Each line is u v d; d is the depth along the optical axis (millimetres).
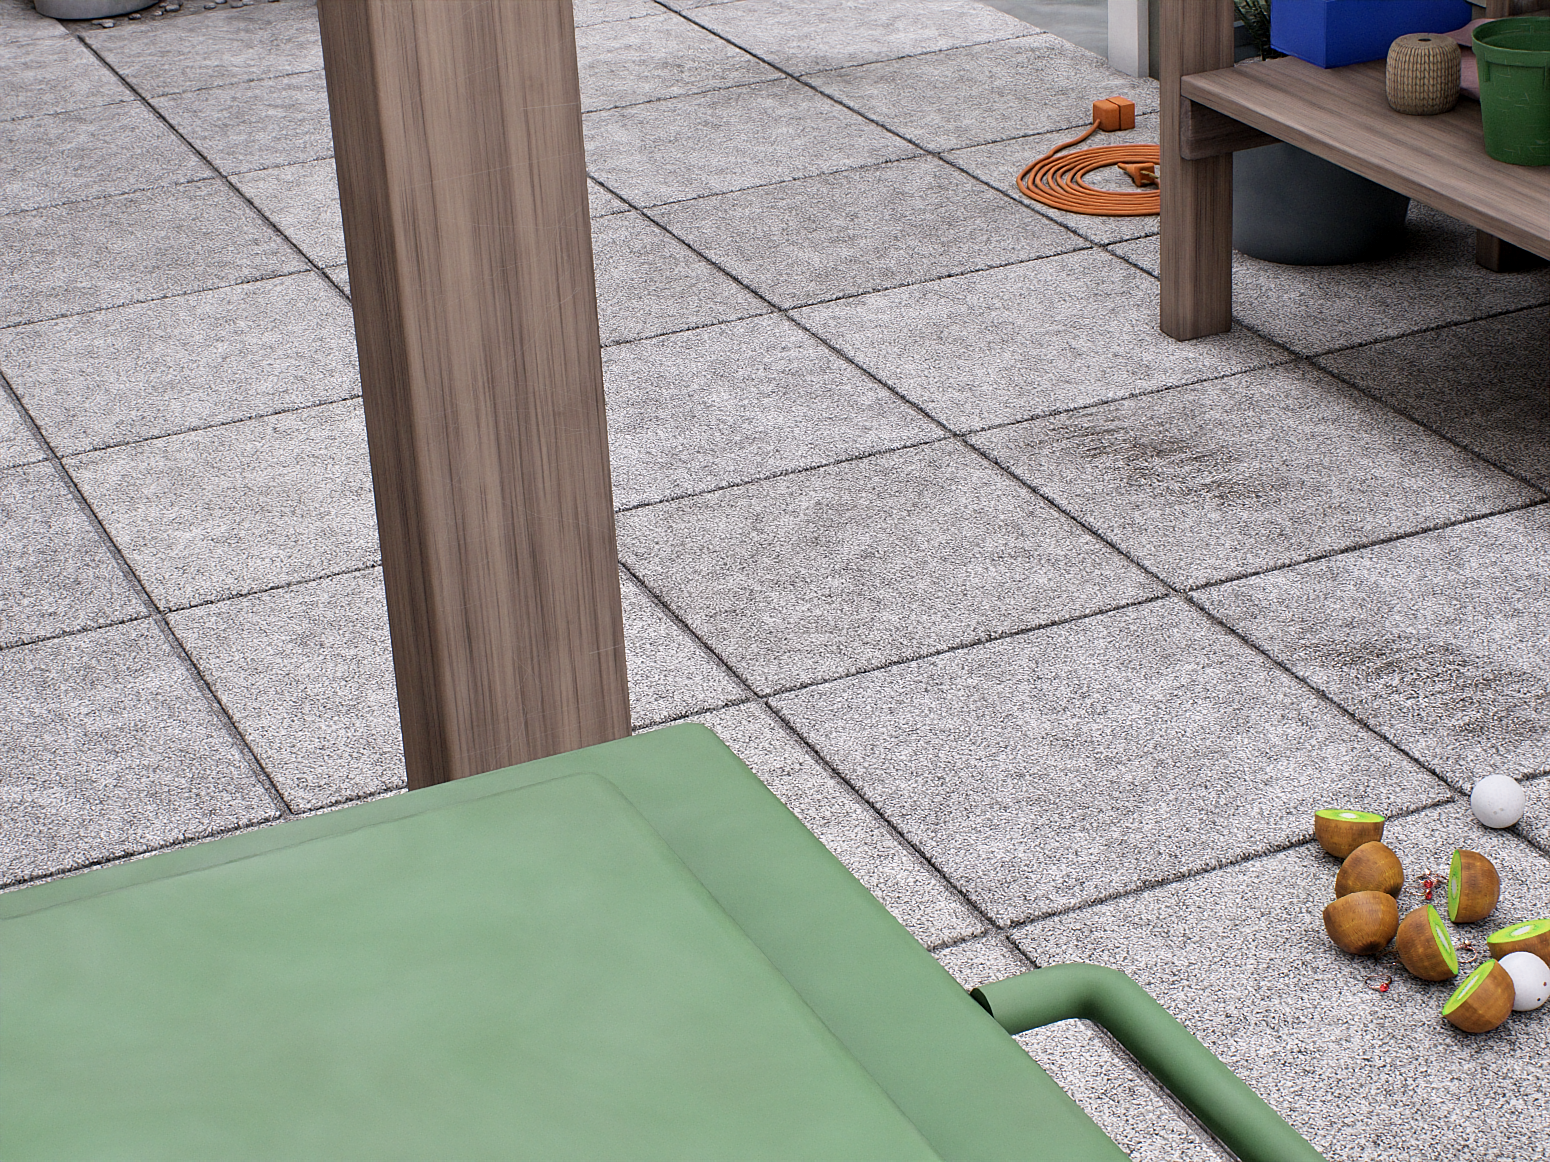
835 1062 720
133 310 3860
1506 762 2634
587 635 1461
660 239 4000
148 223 4174
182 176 4359
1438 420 3319
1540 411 3326
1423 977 2322
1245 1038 2279
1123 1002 773
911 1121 729
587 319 1402
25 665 2958
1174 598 2957
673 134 4417
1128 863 2515
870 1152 687
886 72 4647
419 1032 741
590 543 1444
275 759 2757
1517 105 3057
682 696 2826
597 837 821
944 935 2431
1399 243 3826
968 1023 765
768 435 3380
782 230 4007
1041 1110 730
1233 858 2518
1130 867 2510
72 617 3051
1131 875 2498
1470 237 3842
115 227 4166
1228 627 2904
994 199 4075
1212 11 3425
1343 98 3327
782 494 3232
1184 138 3457
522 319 1389
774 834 855
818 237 3974
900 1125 697
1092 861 2521
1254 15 3750
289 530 3216
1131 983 780
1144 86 4509
